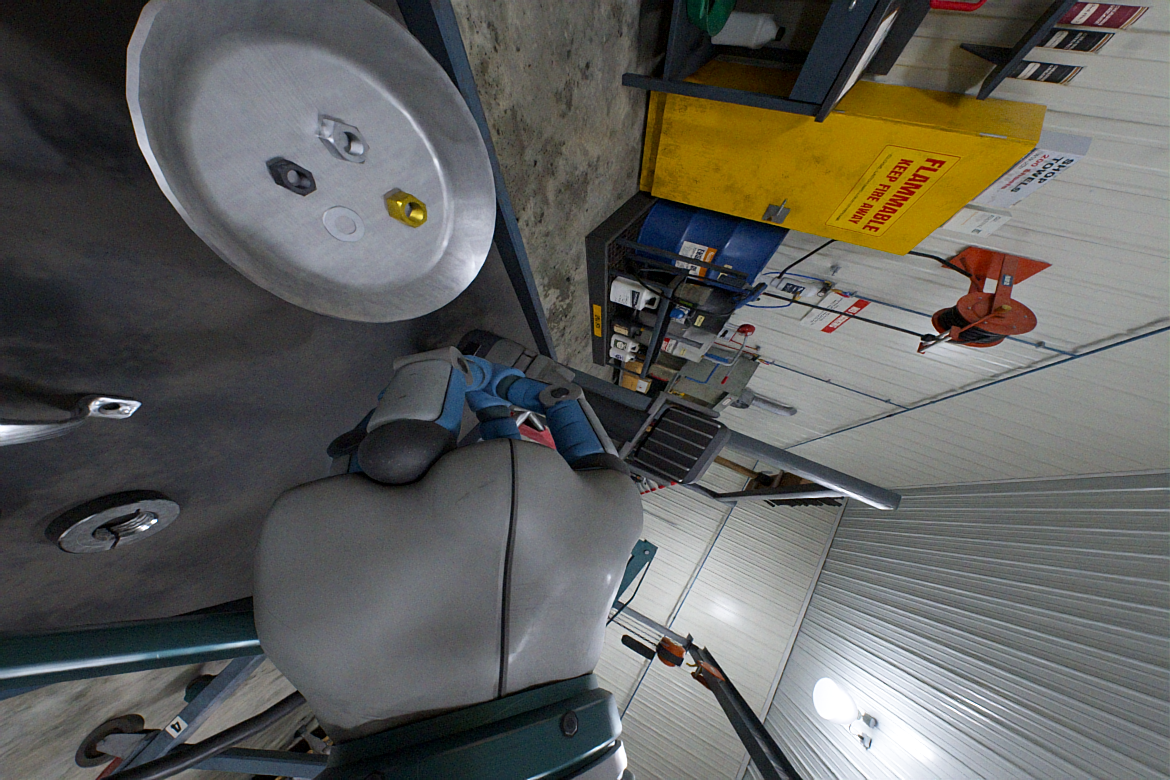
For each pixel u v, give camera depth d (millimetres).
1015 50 1220
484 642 61
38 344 121
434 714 56
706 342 3154
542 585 67
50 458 141
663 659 2840
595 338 3112
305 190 143
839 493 546
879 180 1514
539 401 155
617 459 118
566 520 75
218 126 117
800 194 1708
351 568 63
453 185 200
